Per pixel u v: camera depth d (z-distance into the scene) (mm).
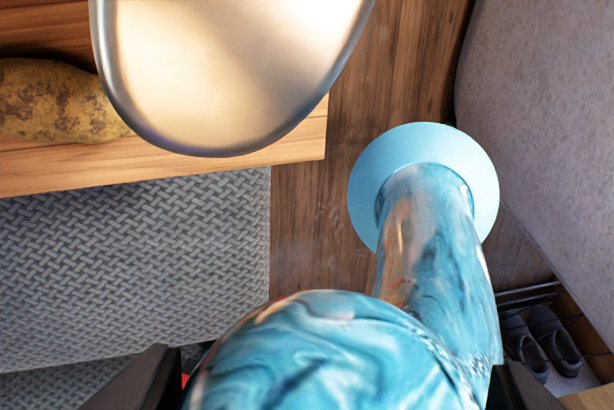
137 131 179
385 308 88
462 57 1451
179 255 850
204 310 919
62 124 362
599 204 1020
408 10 1367
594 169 1028
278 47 173
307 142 457
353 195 255
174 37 164
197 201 810
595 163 1025
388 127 1529
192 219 824
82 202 772
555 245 1156
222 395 78
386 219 207
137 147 424
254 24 167
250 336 85
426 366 82
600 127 1013
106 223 797
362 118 1495
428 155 238
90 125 370
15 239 774
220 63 171
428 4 1370
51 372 961
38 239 784
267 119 185
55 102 356
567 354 1912
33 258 796
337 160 1545
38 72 352
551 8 1116
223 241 857
